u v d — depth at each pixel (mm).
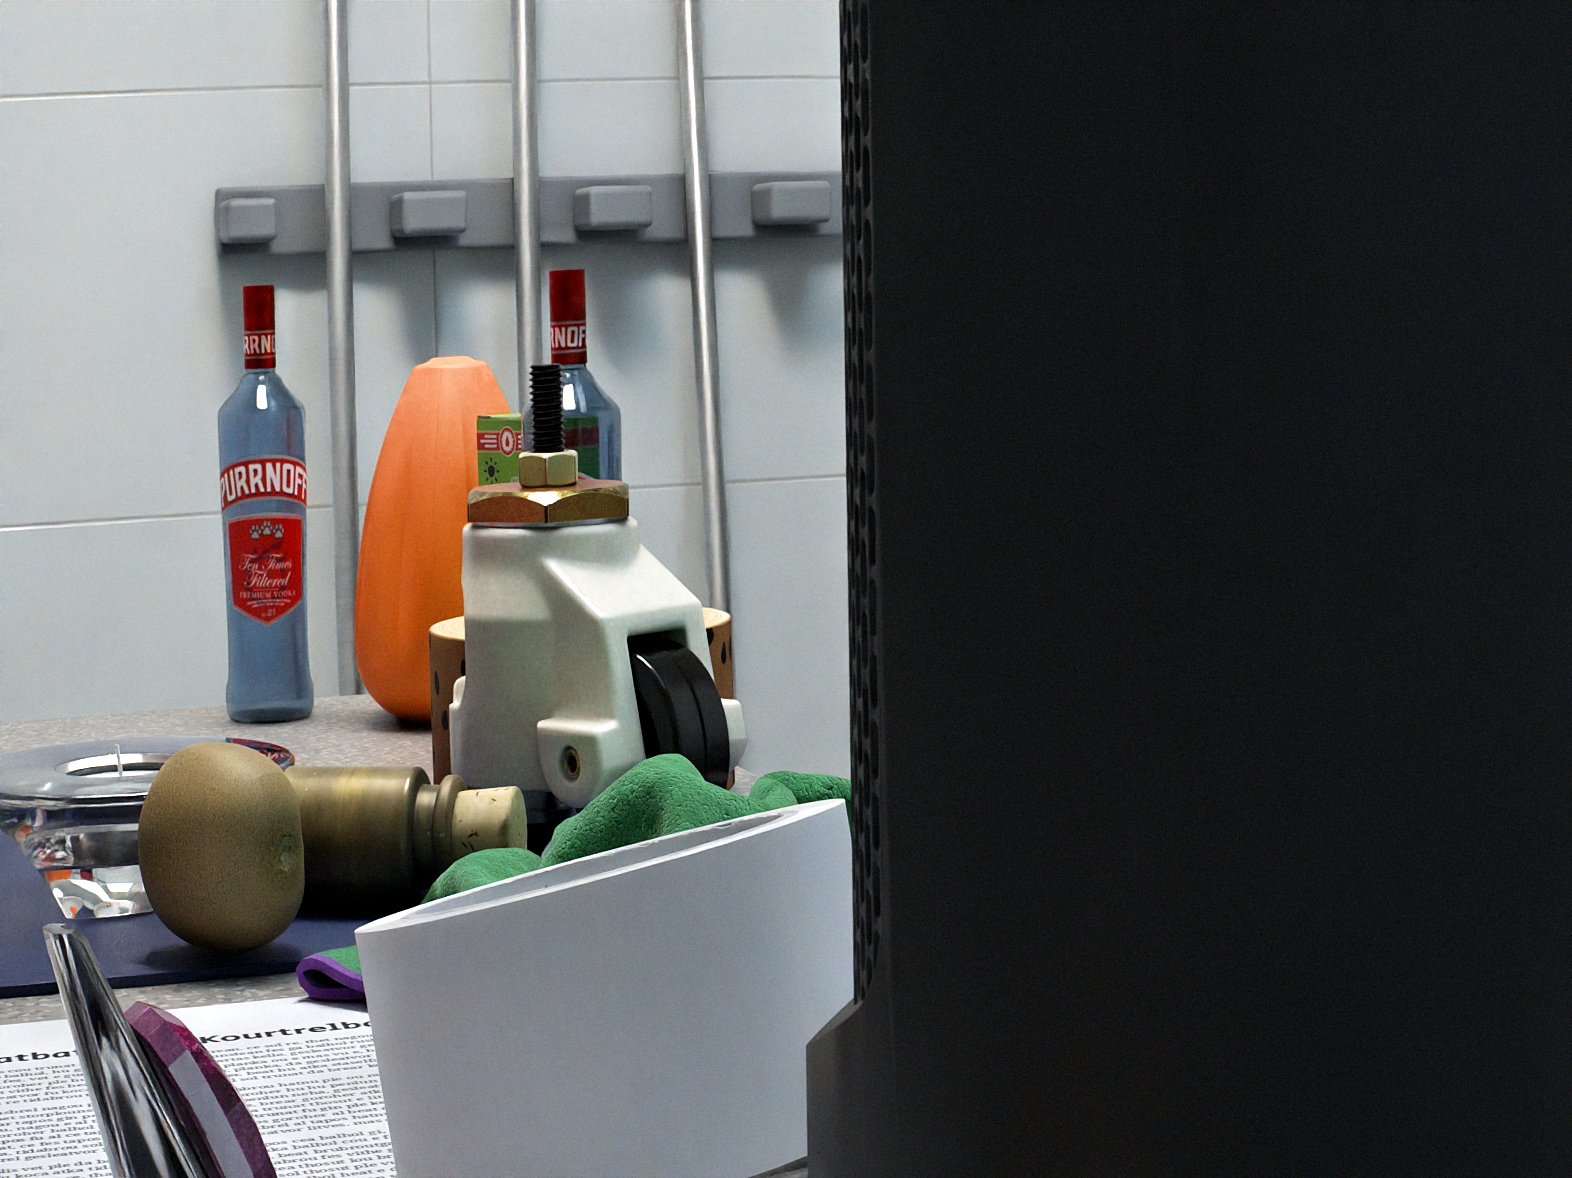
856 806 368
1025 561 312
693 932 503
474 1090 506
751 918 509
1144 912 308
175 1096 463
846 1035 347
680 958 502
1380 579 301
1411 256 299
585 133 2529
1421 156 298
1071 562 309
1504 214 301
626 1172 499
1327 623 301
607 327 2548
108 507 2405
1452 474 302
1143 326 303
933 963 327
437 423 1192
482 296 2507
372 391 2478
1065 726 311
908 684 328
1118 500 306
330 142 2367
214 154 2417
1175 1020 308
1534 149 302
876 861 355
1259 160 298
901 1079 334
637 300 2556
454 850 821
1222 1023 306
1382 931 304
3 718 2384
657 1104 499
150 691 2427
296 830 772
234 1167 464
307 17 2437
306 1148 605
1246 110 298
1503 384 303
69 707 2404
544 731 881
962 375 317
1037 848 314
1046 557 311
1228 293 300
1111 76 302
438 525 1182
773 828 515
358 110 2458
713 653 995
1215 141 299
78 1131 619
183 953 780
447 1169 513
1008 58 309
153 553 2421
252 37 2422
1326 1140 306
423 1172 519
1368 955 304
